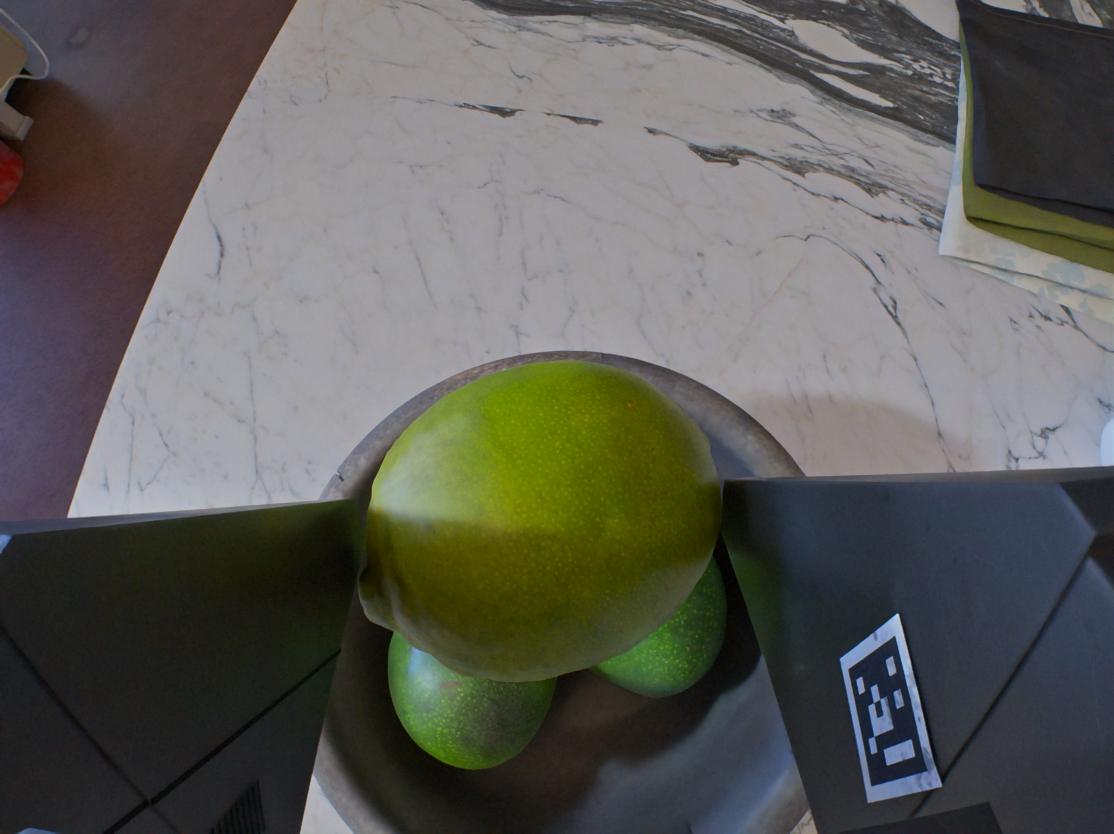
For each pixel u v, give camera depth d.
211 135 1.362
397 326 0.350
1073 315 0.292
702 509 0.114
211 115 1.379
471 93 0.379
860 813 0.069
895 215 0.319
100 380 1.257
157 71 1.460
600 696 0.285
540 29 0.384
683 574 0.114
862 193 0.325
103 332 1.285
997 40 0.319
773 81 0.349
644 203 0.343
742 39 0.359
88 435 1.231
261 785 0.075
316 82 0.404
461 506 0.104
